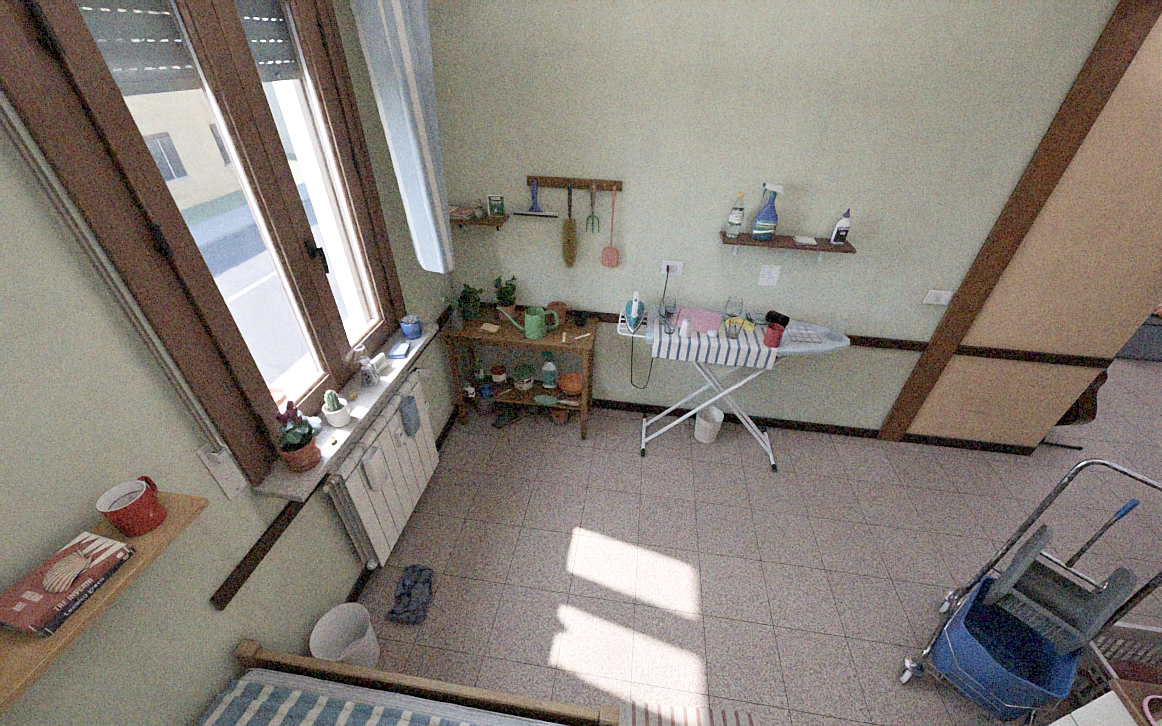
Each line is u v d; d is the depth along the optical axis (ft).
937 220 7.147
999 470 9.126
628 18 6.234
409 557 7.322
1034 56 5.861
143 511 3.165
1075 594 5.377
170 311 3.615
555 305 8.817
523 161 7.529
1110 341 7.864
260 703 4.171
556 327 8.671
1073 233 6.978
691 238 7.872
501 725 4.217
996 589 5.512
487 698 4.333
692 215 7.643
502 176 7.721
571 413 10.234
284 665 4.595
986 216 7.014
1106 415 10.592
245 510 4.595
